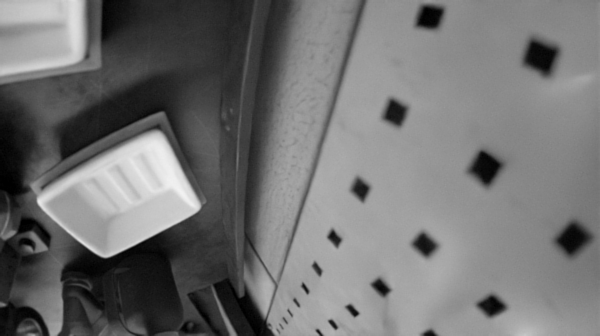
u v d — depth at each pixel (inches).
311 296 5.78
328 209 4.36
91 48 2.42
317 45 4.74
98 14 2.14
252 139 8.90
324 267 4.90
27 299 3.41
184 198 6.28
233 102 5.64
